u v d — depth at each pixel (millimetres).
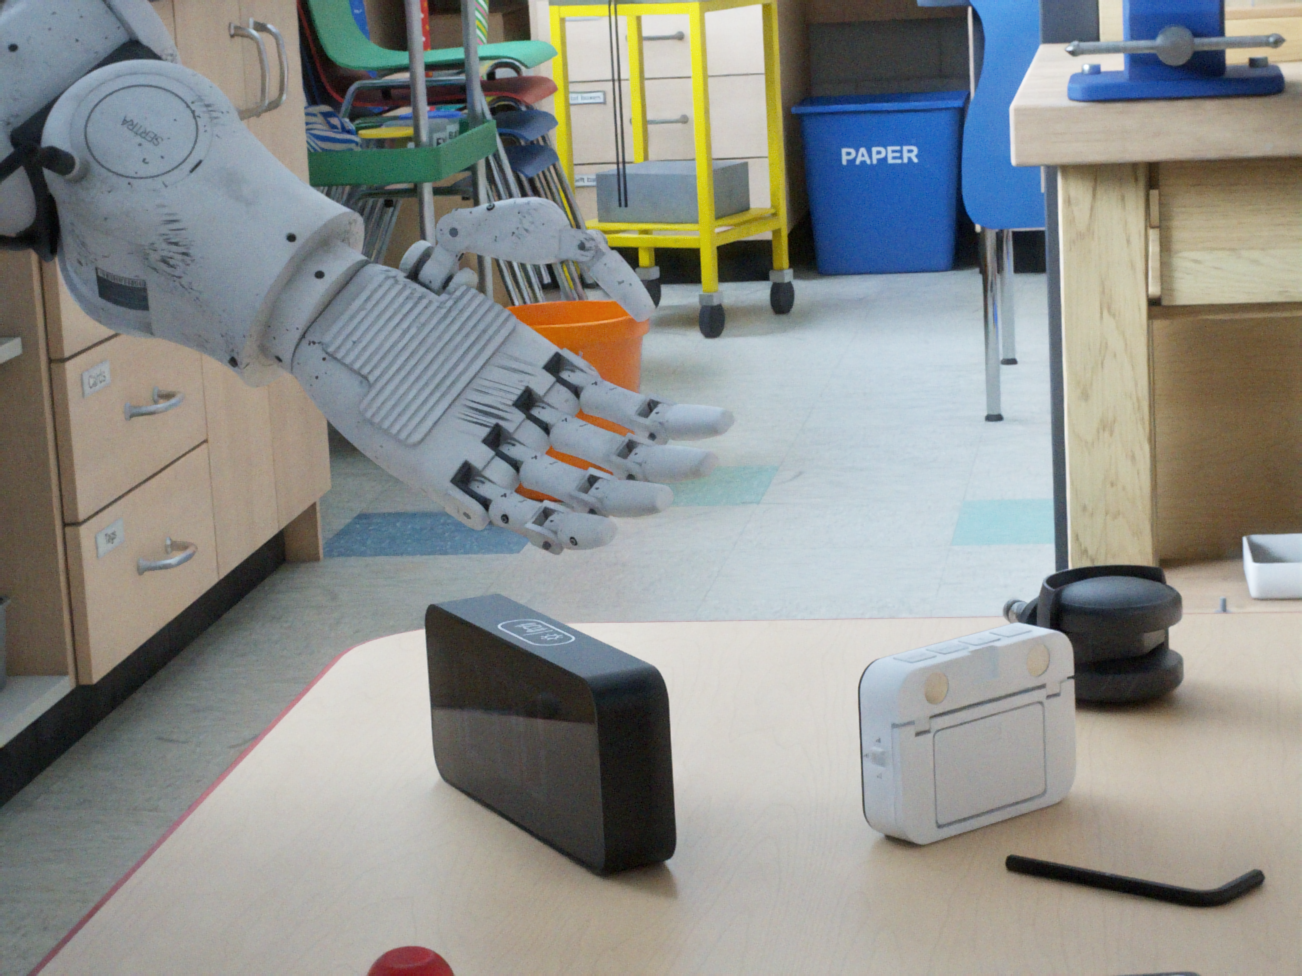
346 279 1263
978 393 5723
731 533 4695
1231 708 1352
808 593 4303
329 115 5606
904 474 5051
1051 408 3336
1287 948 1066
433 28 7326
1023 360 6043
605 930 1120
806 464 5173
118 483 3711
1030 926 1101
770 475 5100
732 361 6211
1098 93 2586
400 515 4948
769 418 5592
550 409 1255
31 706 3472
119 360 3724
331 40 6036
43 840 3395
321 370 1250
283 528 4656
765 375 6033
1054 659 1224
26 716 3456
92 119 1252
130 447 3757
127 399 3750
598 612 4261
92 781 3603
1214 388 3305
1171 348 3304
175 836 1254
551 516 1221
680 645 1507
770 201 6745
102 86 1260
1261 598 3100
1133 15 2523
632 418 1242
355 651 1529
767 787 1276
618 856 1171
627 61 7162
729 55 7125
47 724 3667
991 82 5170
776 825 1227
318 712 1424
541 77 6225
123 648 3716
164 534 3876
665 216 6574
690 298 7080
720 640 1512
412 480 1242
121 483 3722
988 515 4722
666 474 1213
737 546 4607
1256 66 2653
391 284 1264
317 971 1095
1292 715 1337
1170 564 3268
